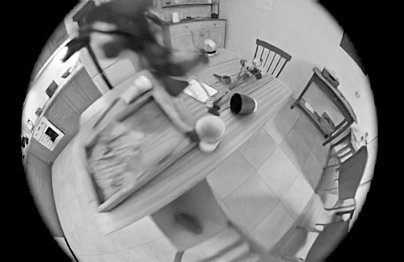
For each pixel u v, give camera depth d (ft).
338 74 1.850
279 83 1.902
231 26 5.320
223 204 3.021
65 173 3.208
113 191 1.001
